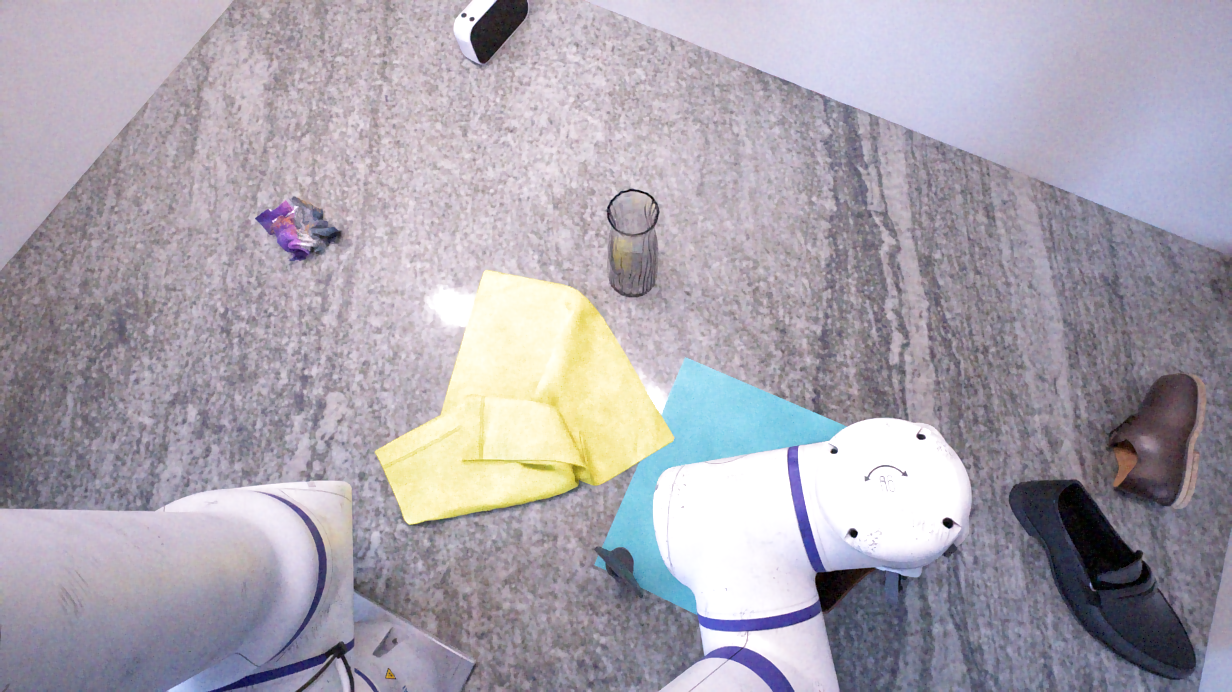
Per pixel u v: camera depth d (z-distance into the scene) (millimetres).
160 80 970
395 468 791
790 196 904
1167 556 752
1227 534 759
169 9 935
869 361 829
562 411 800
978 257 872
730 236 886
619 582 750
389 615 729
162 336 849
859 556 383
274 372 832
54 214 907
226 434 808
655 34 994
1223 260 867
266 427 810
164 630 275
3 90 791
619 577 673
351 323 852
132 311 861
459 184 915
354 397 821
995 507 771
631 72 972
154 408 819
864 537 358
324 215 902
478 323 848
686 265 873
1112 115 759
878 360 829
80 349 845
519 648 729
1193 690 709
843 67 888
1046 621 732
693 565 426
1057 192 901
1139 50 674
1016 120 831
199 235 895
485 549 762
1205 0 602
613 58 980
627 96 959
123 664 247
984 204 897
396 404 818
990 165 916
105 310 861
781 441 796
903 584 746
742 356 832
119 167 930
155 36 933
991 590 743
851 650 725
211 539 349
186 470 795
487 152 931
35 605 199
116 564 251
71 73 853
